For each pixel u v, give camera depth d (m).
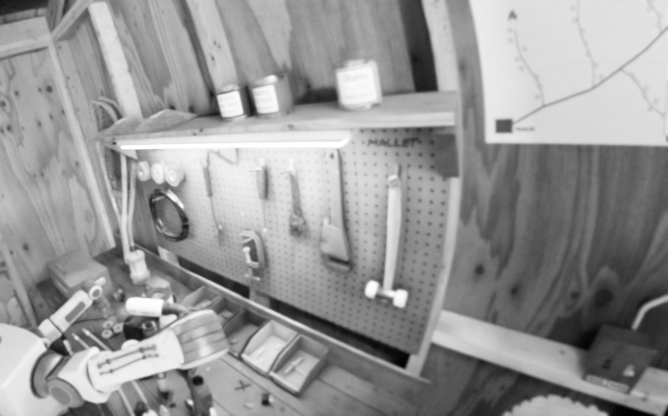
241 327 0.984
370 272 0.521
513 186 0.230
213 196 1.034
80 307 1.129
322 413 0.524
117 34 1.387
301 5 0.583
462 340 0.292
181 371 0.685
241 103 0.673
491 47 0.225
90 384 0.525
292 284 0.777
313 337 0.715
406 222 0.422
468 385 0.285
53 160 2.048
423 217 0.384
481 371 0.261
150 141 1.002
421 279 0.394
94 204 2.145
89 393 0.533
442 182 0.337
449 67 0.283
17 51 1.843
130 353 0.488
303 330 0.752
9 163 1.948
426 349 0.375
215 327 0.431
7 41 1.867
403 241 0.433
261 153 0.779
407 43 0.383
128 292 1.510
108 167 1.884
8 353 0.642
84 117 1.973
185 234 1.203
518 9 0.157
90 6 1.346
